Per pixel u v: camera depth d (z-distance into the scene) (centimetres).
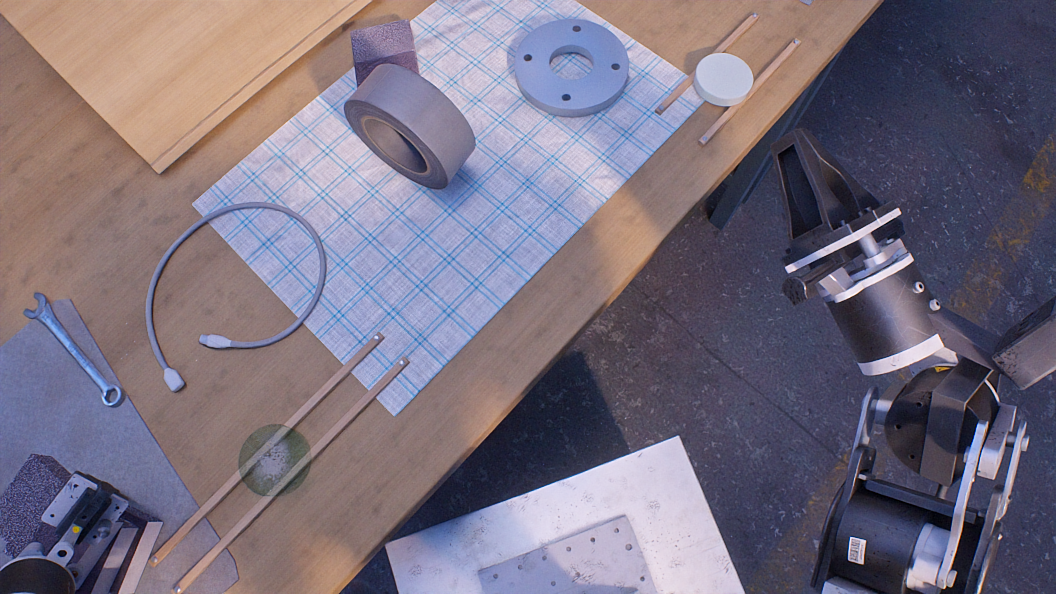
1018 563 121.0
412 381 58.0
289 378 58.6
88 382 58.6
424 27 72.8
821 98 162.9
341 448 56.2
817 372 137.3
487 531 83.9
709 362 138.9
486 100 68.8
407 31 69.3
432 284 61.3
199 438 56.8
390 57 68.1
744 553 124.7
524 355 58.8
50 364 59.4
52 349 59.9
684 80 69.0
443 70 70.4
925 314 32.7
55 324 60.3
